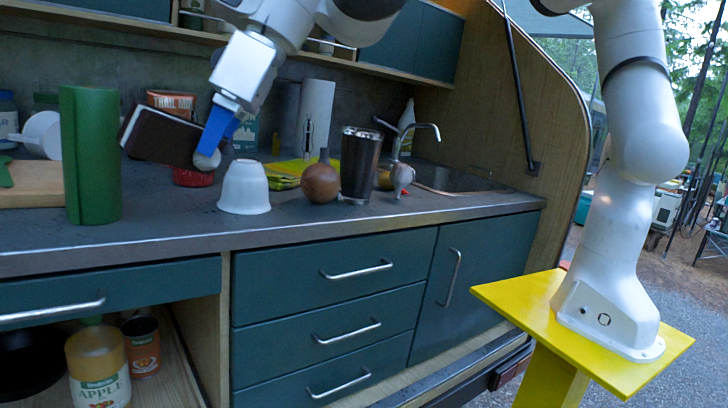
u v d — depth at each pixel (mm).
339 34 481
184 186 649
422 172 1279
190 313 731
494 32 1199
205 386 686
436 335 943
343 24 445
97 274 406
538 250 1134
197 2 830
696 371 1803
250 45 402
